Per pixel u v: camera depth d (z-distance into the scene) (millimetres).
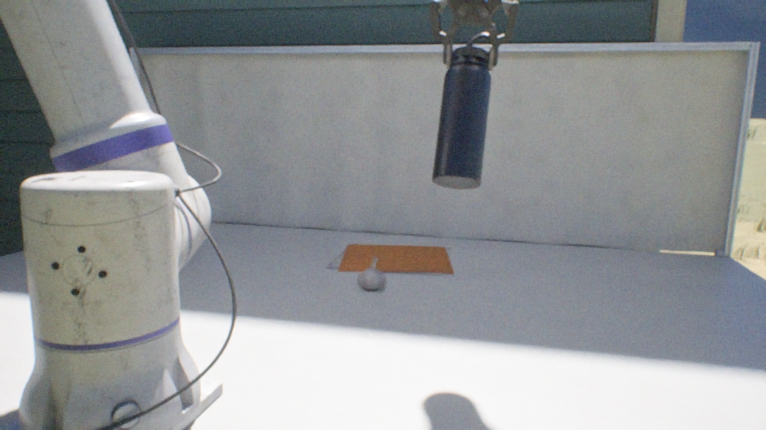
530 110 1678
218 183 1948
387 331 994
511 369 852
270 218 1921
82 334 592
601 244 1698
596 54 1611
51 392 606
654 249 1664
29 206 580
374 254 1529
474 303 1153
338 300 1156
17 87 2291
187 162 1957
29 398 615
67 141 727
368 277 1206
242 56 1851
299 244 1651
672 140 1603
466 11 865
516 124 1694
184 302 1127
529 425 697
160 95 1930
